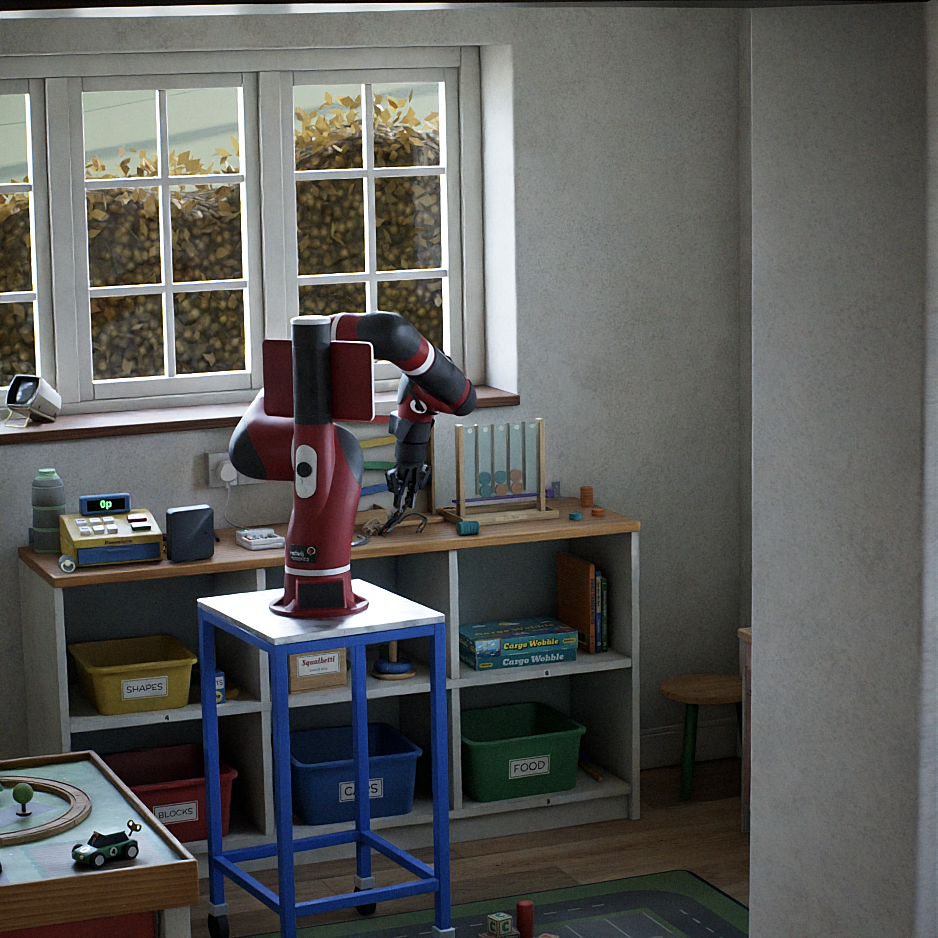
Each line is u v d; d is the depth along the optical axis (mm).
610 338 6474
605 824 6222
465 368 6568
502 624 6245
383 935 5448
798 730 3738
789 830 3788
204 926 5532
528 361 6395
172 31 5911
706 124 6487
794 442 3682
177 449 6074
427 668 6120
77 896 4407
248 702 5826
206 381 6315
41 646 5769
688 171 6488
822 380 3590
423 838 6063
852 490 3535
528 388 6406
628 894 5685
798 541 3694
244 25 5976
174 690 5762
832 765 3649
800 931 3777
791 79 3599
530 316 6378
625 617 6196
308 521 5119
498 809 6105
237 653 5978
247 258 6308
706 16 6441
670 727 6707
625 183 6424
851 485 3536
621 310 6474
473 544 5957
